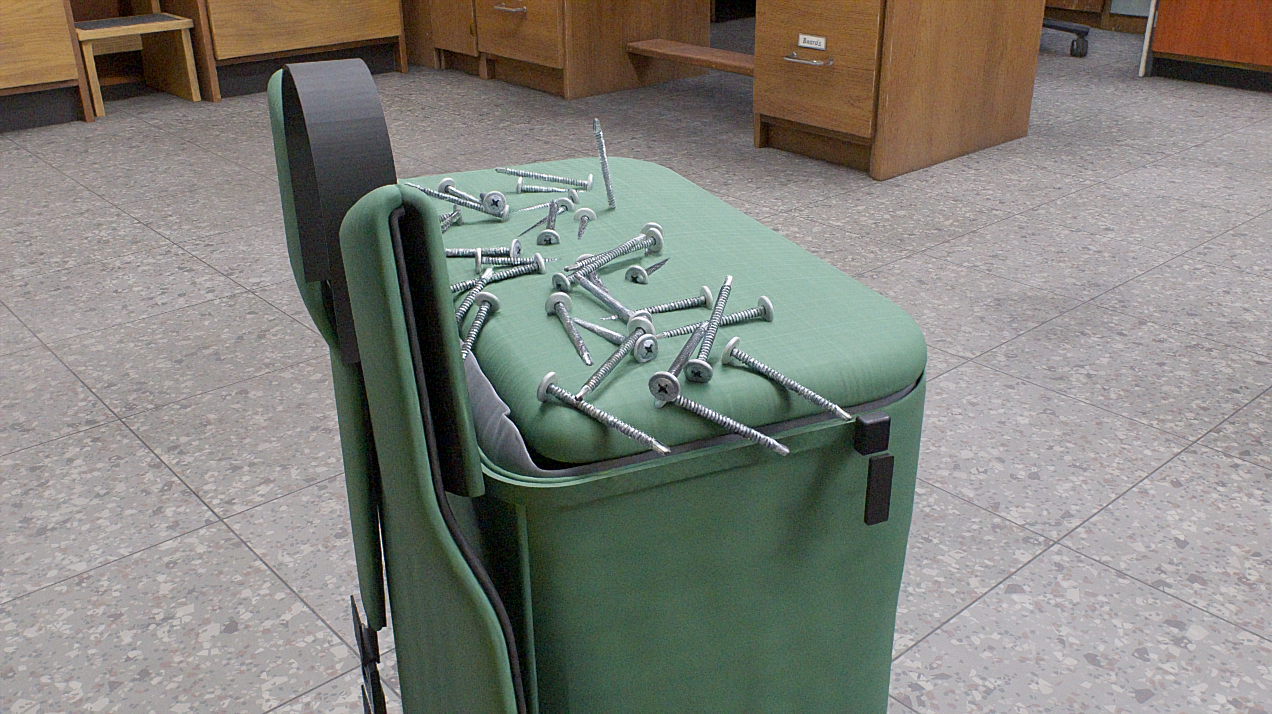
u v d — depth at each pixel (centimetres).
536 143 258.2
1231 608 103.1
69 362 153.7
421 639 52.3
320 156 36.3
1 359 154.8
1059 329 160.3
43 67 268.9
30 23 264.2
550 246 44.5
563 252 43.8
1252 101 289.3
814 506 36.5
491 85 317.2
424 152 252.0
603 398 33.4
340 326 38.1
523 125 274.0
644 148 253.2
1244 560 109.8
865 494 37.2
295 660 98.0
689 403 33.3
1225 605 103.5
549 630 34.6
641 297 39.7
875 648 40.9
